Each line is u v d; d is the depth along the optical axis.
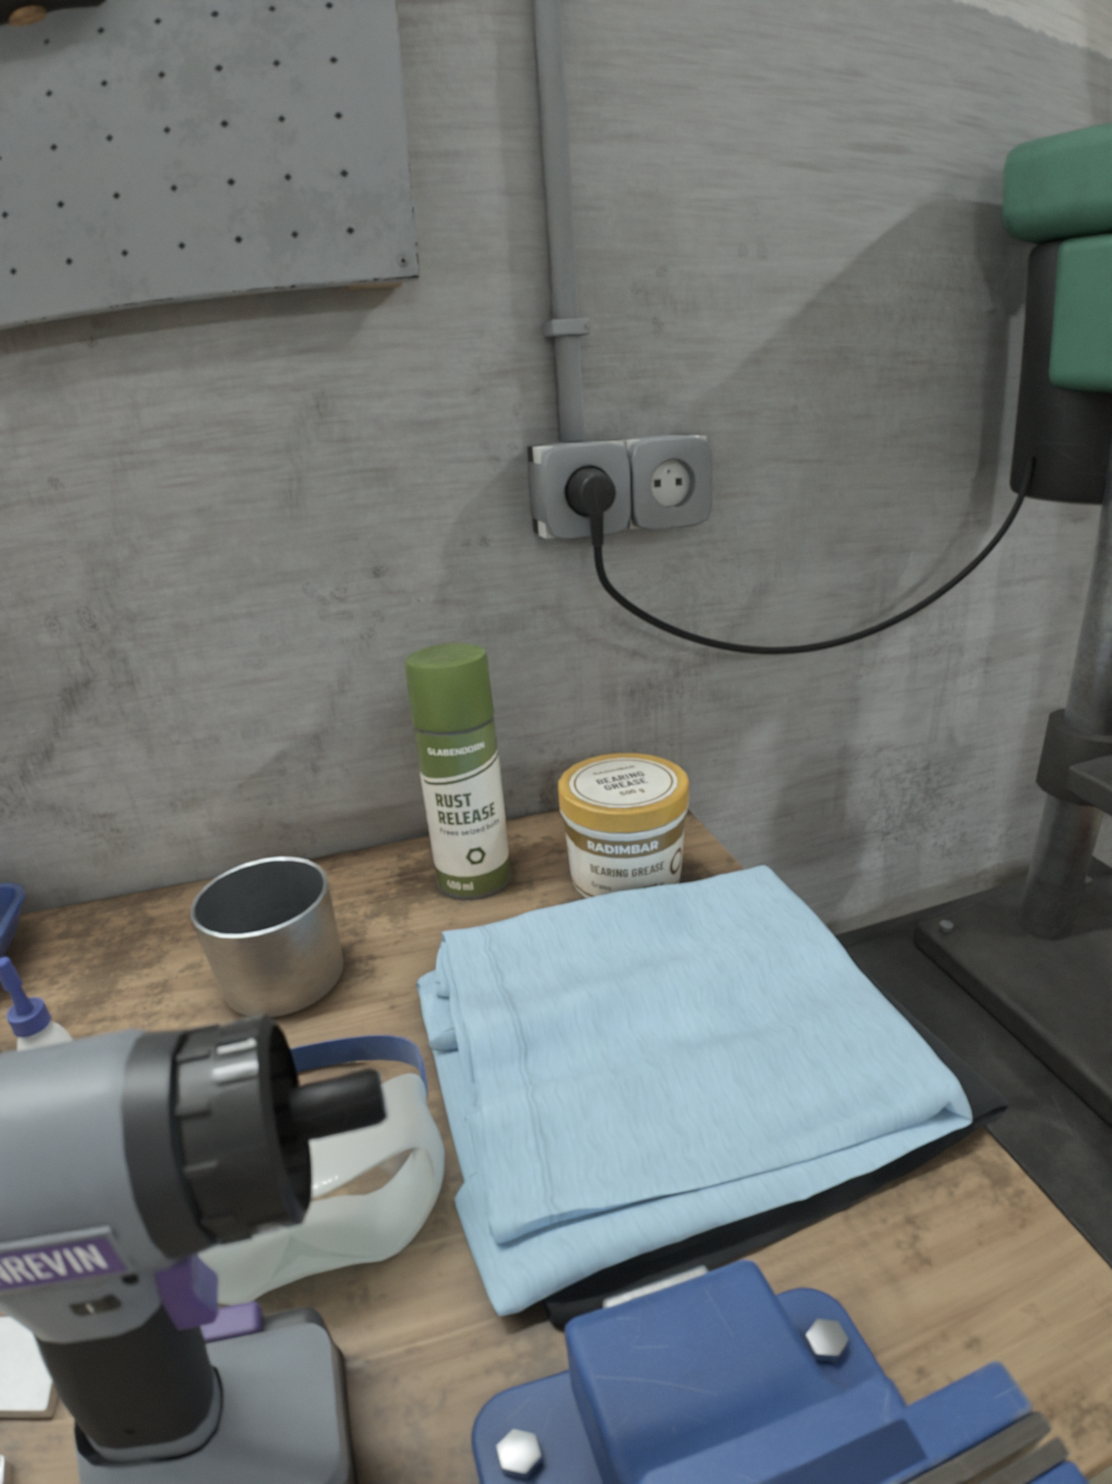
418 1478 0.272
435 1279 0.353
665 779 0.611
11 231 0.431
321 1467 0.217
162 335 0.520
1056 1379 0.279
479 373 0.596
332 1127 0.181
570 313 0.575
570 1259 0.334
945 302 0.678
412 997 0.538
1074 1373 0.280
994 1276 0.328
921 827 0.939
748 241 0.609
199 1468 0.207
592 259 0.583
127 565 0.576
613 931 0.556
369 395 0.579
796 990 0.493
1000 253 0.672
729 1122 0.407
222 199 0.464
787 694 0.801
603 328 0.608
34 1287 0.148
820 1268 0.344
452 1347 0.322
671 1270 0.345
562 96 0.509
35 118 0.406
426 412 0.596
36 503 0.538
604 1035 0.479
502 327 0.586
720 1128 0.403
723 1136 0.398
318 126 0.461
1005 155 0.632
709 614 0.739
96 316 0.502
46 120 0.409
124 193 0.444
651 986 0.497
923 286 0.665
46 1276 0.147
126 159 0.436
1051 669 0.901
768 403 0.671
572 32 0.508
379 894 0.654
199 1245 0.161
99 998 0.547
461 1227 0.378
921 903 0.996
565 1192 0.372
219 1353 0.242
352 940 0.599
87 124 0.418
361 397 0.578
